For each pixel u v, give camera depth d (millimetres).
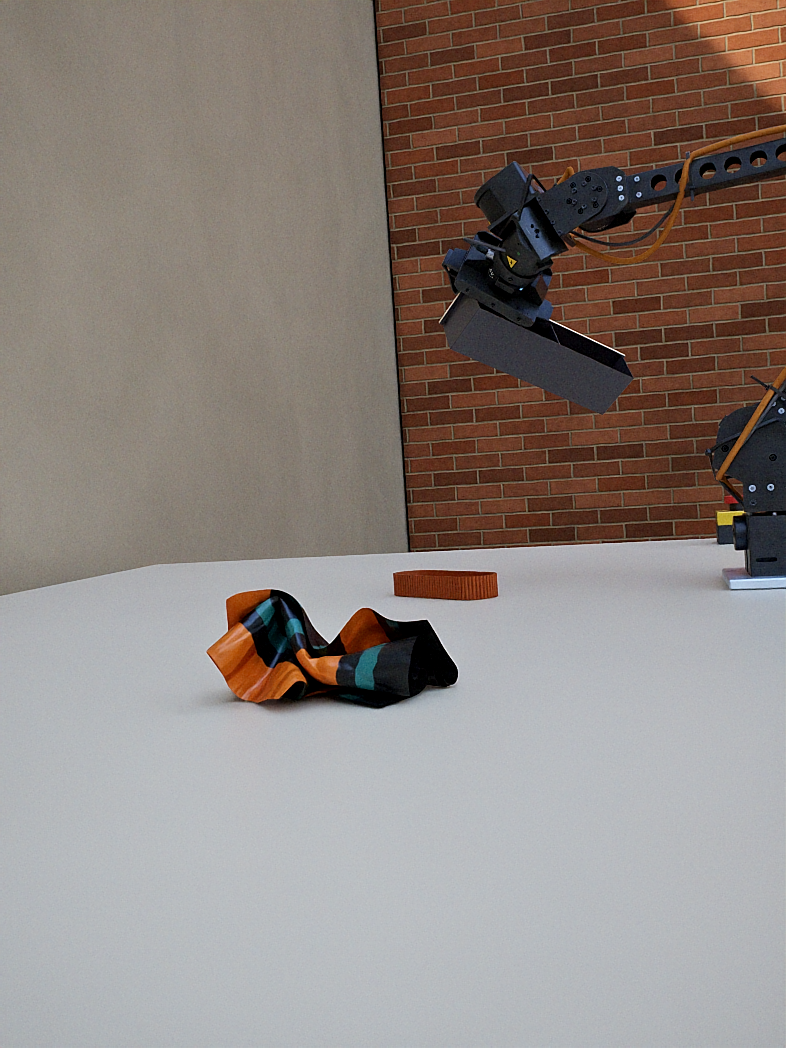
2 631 1197
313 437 3475
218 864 404
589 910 340
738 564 1407
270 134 3225
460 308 1371
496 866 383
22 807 497
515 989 291
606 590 1211
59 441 1988
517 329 1356
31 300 1922
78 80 2127
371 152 4438
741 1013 271
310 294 3526
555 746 544
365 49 4432
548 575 1426
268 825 447
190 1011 291
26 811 490
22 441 1871
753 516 1151
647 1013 274
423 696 690
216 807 477
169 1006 295
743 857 377
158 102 2479
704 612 986
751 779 467
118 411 2214
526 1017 276
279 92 3328
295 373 3333
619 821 423
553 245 1234
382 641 733
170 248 2499
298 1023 281
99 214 2180
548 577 1400
